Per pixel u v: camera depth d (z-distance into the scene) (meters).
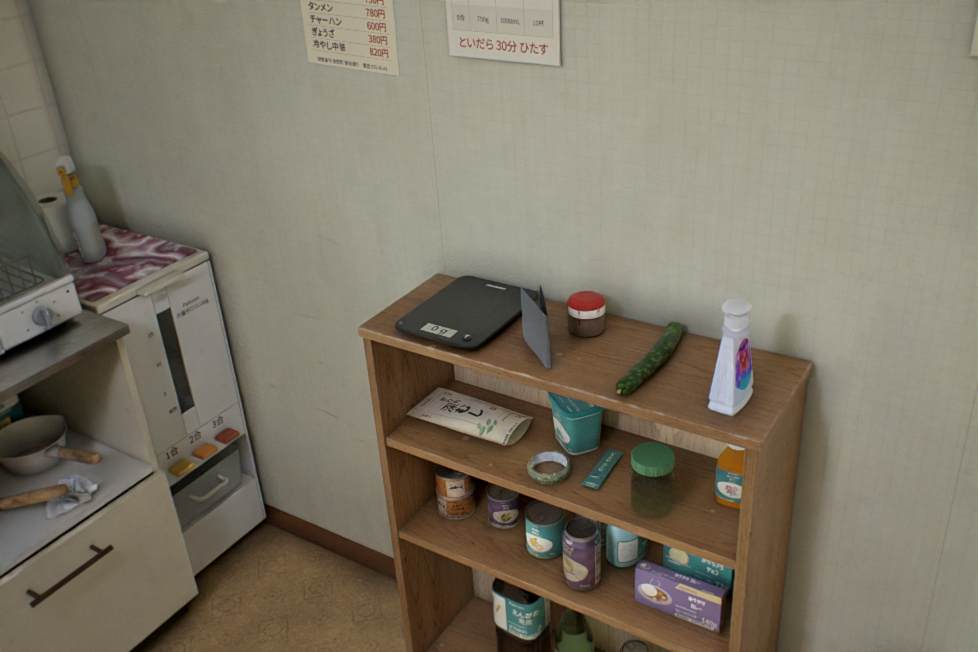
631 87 1.440
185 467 2.202
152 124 2.096
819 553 1.629
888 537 1.542
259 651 2.173
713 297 1.522
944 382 1.378
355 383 2.109
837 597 1.649
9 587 1.797
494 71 1.559
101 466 2.054
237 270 2.161
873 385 1.440
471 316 1.621
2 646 1.813
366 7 1.641
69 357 1.783
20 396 2.247
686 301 1.553
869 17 1.221
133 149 2.172
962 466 1.420
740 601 1.452
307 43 1.749
